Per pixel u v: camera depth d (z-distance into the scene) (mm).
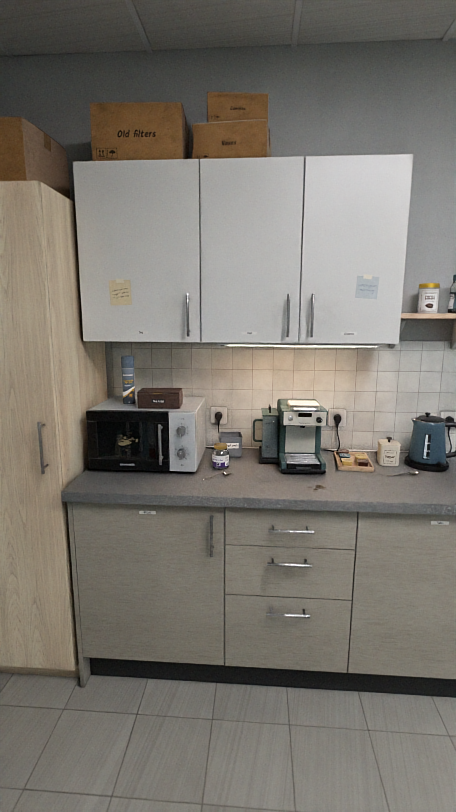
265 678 1853
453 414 2073
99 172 1685
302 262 1695
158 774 1502
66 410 1718
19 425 1644
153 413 1777
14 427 1647
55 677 1903
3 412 1638
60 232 1640
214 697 1808
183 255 1722
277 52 1854
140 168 1671
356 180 1625
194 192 1674
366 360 2067
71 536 1717
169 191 1680
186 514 1663
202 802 1418
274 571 1683
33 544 1737
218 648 1767
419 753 1578
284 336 1754
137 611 1761
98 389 2057
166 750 1585
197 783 1473
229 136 1683
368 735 1645
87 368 1921
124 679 1895
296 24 1702
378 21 1686
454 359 2037
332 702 1785
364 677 1818
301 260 1709
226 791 1449
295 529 1643
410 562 1636
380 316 1713
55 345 1616
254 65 1870
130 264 1743
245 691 1836
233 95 1675
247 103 1683
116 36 1783
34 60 1928
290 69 1863
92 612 1777
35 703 1775
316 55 1846
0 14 1655
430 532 1607
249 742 1616
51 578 1761
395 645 1707
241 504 1597
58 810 1391
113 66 1910
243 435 2181
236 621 1737
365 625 1699
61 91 1944
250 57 1865
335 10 1626
